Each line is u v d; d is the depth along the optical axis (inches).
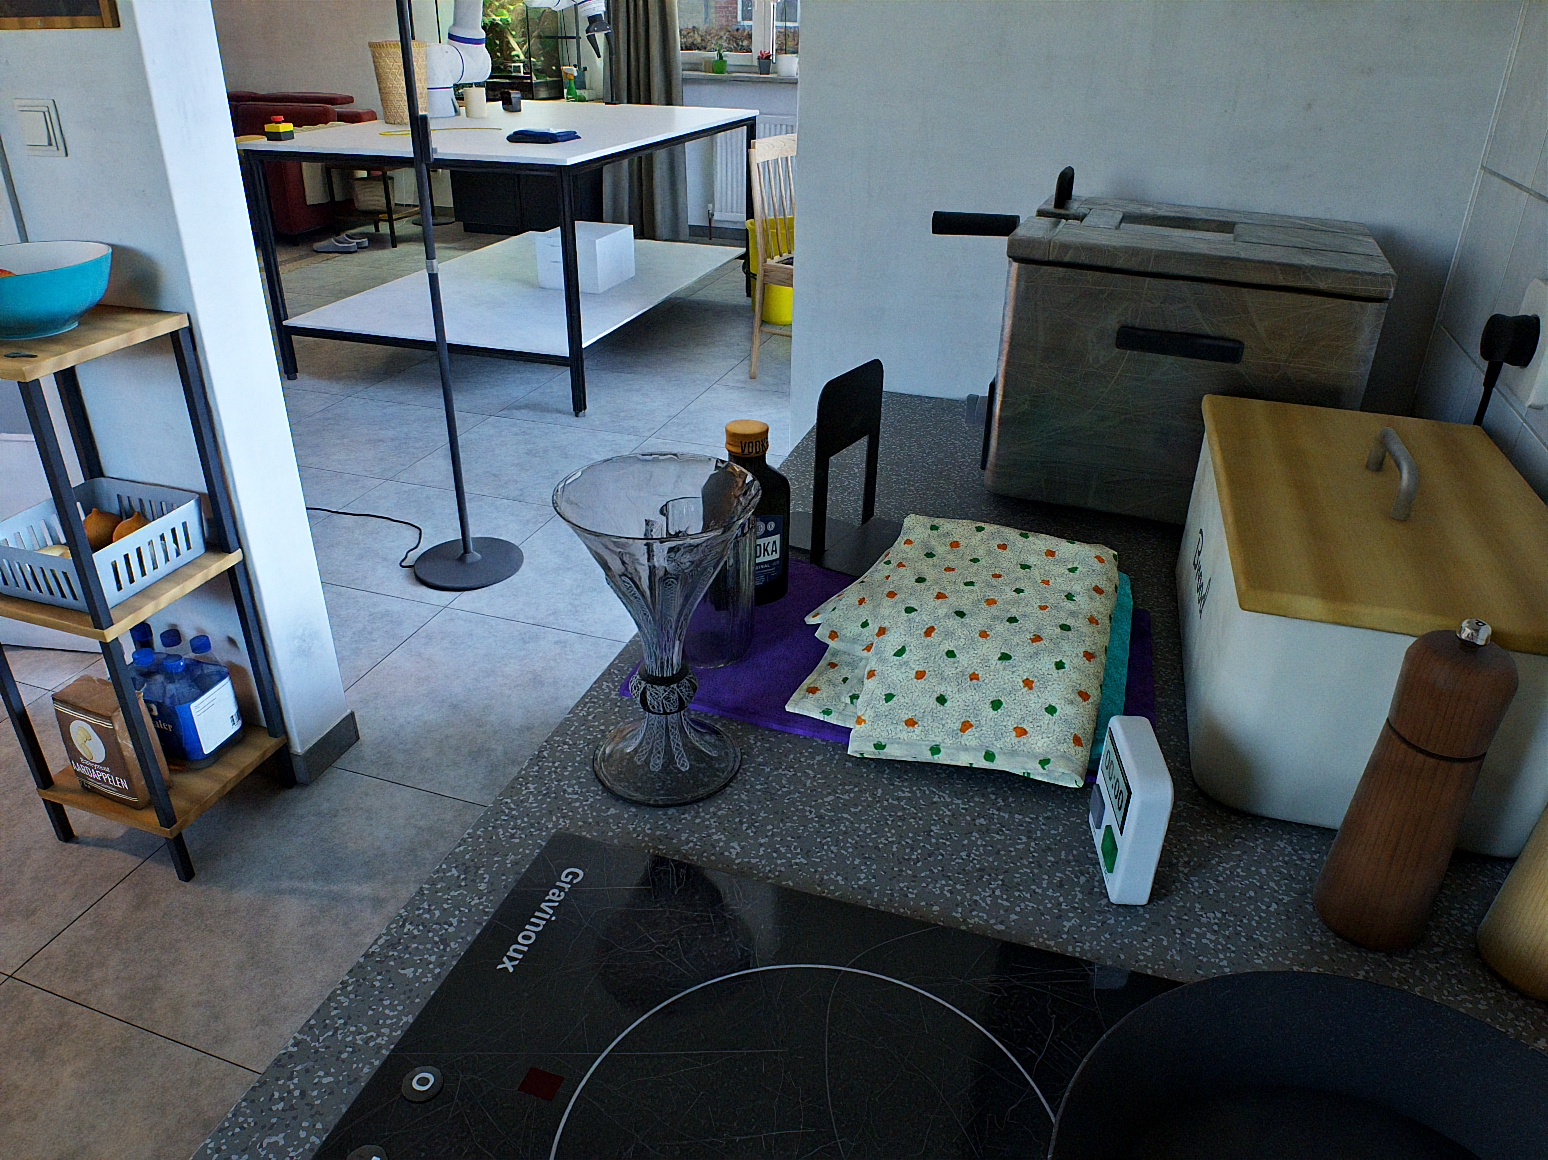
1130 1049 16.86
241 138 248.68
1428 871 19.93
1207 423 31.19
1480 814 22.84
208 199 61.98
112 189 60.64
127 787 68.29
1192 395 34.96
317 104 255.50
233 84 282.89
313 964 64.53
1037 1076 18.17
